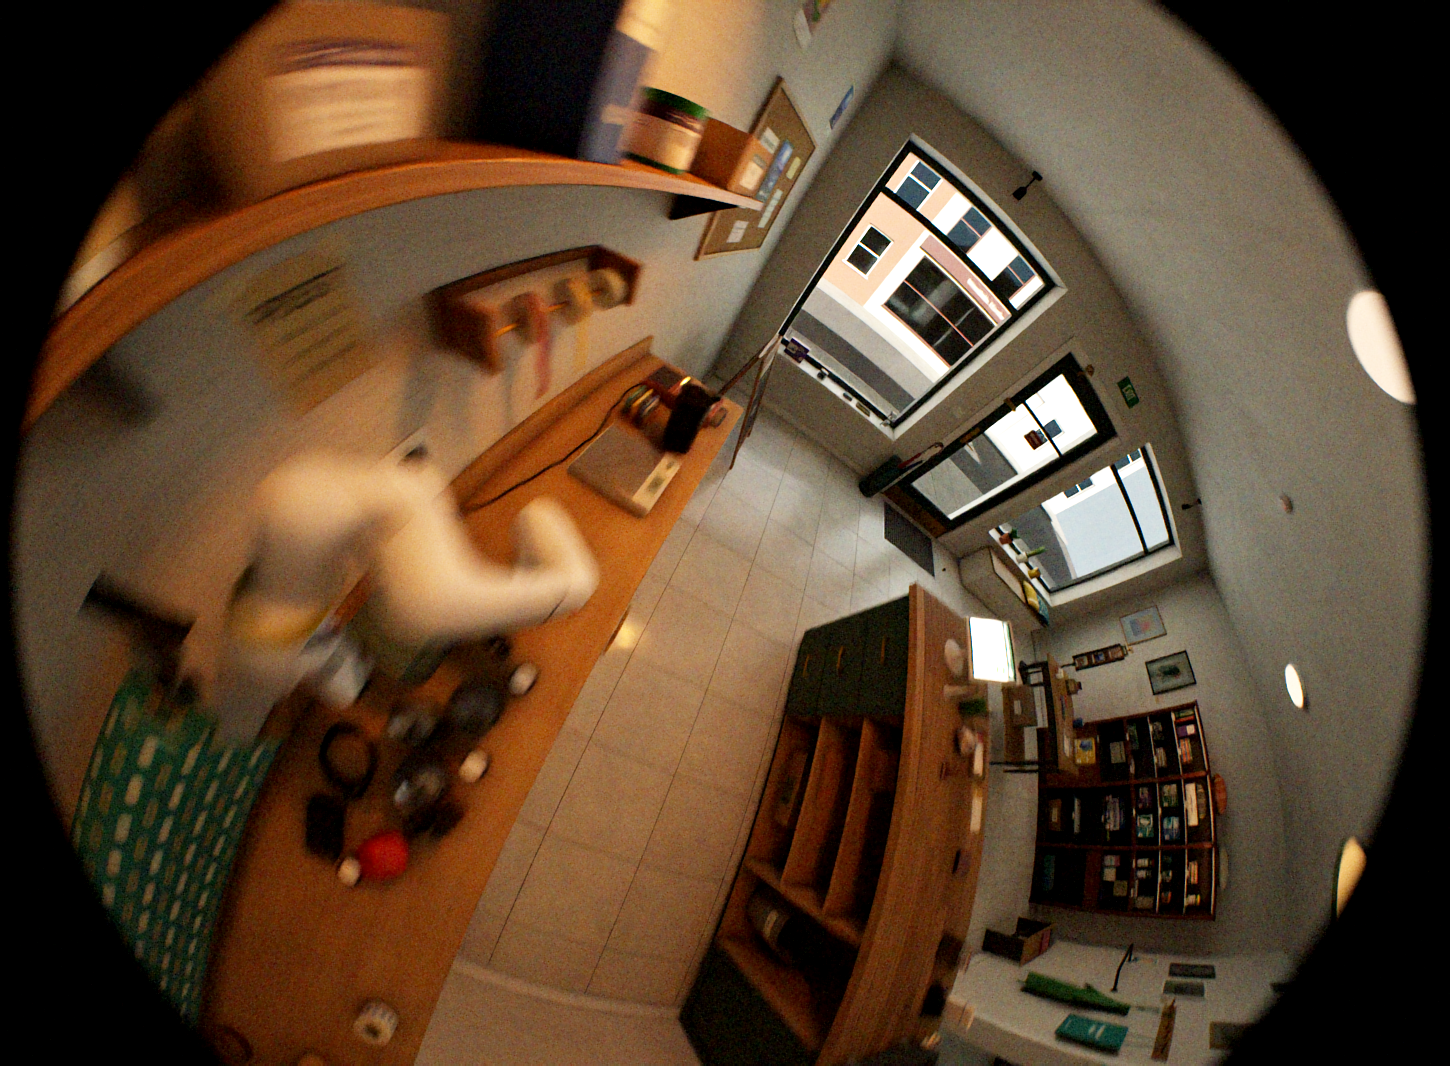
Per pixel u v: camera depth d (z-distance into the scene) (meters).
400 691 0.418
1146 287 0.695
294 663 0.164
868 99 0.824
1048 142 0.475
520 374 0.572
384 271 0.200
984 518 2.896
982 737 0.990
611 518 0.752
